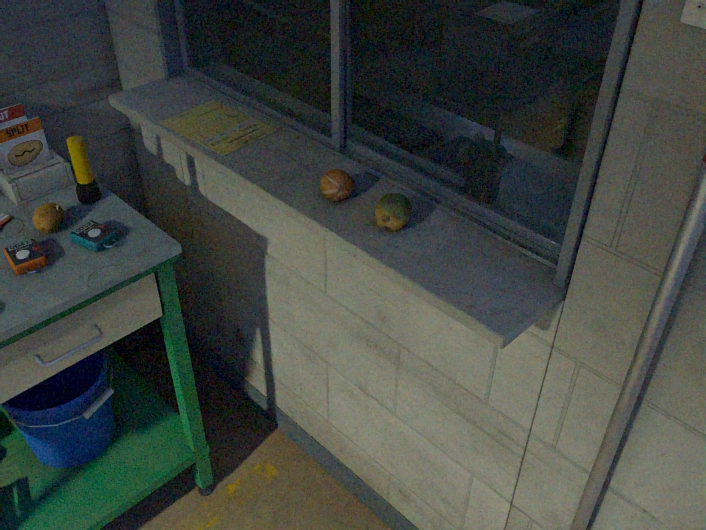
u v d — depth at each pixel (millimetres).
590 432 1179
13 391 1331
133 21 1689
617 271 998
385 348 1520
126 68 1824
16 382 1326
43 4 1652
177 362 1620
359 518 1904
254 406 2198
